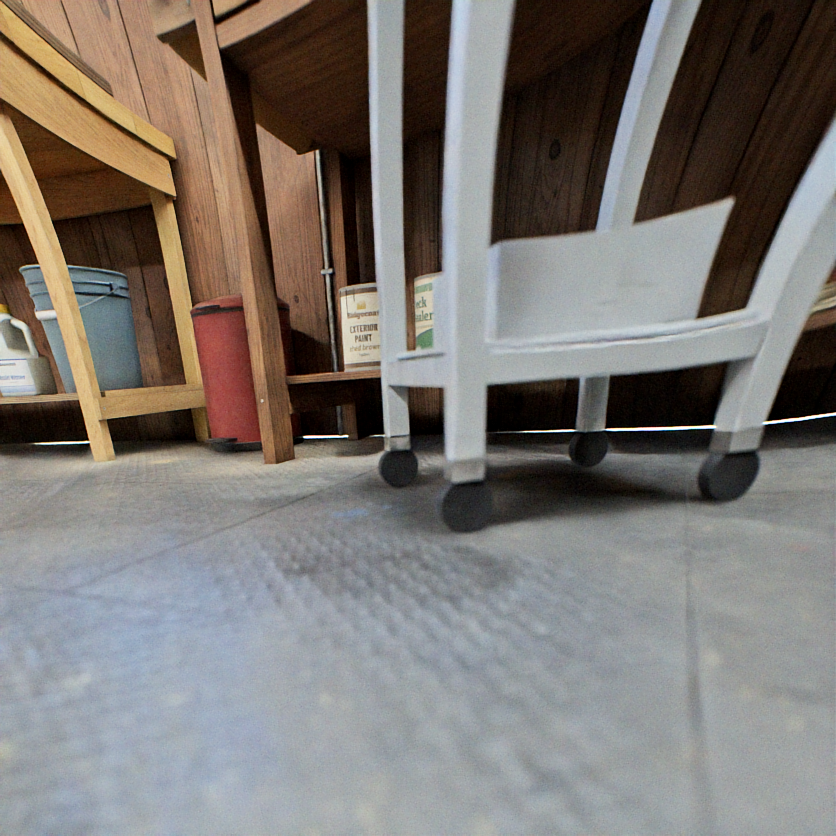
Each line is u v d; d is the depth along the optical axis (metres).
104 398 1.706
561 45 1.314
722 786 0.278
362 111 1.361
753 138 1.334
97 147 1.642
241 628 0.500
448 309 0.639
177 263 1.921
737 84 1.329
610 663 0.397
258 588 0.594
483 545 0.677
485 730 0.335
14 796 0.310
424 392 1.794
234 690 0.400
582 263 0.682
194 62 1.259
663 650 0.409
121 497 1.157
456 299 0.617
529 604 0.503
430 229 1.608
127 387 1.905
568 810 0.271
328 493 1.048
